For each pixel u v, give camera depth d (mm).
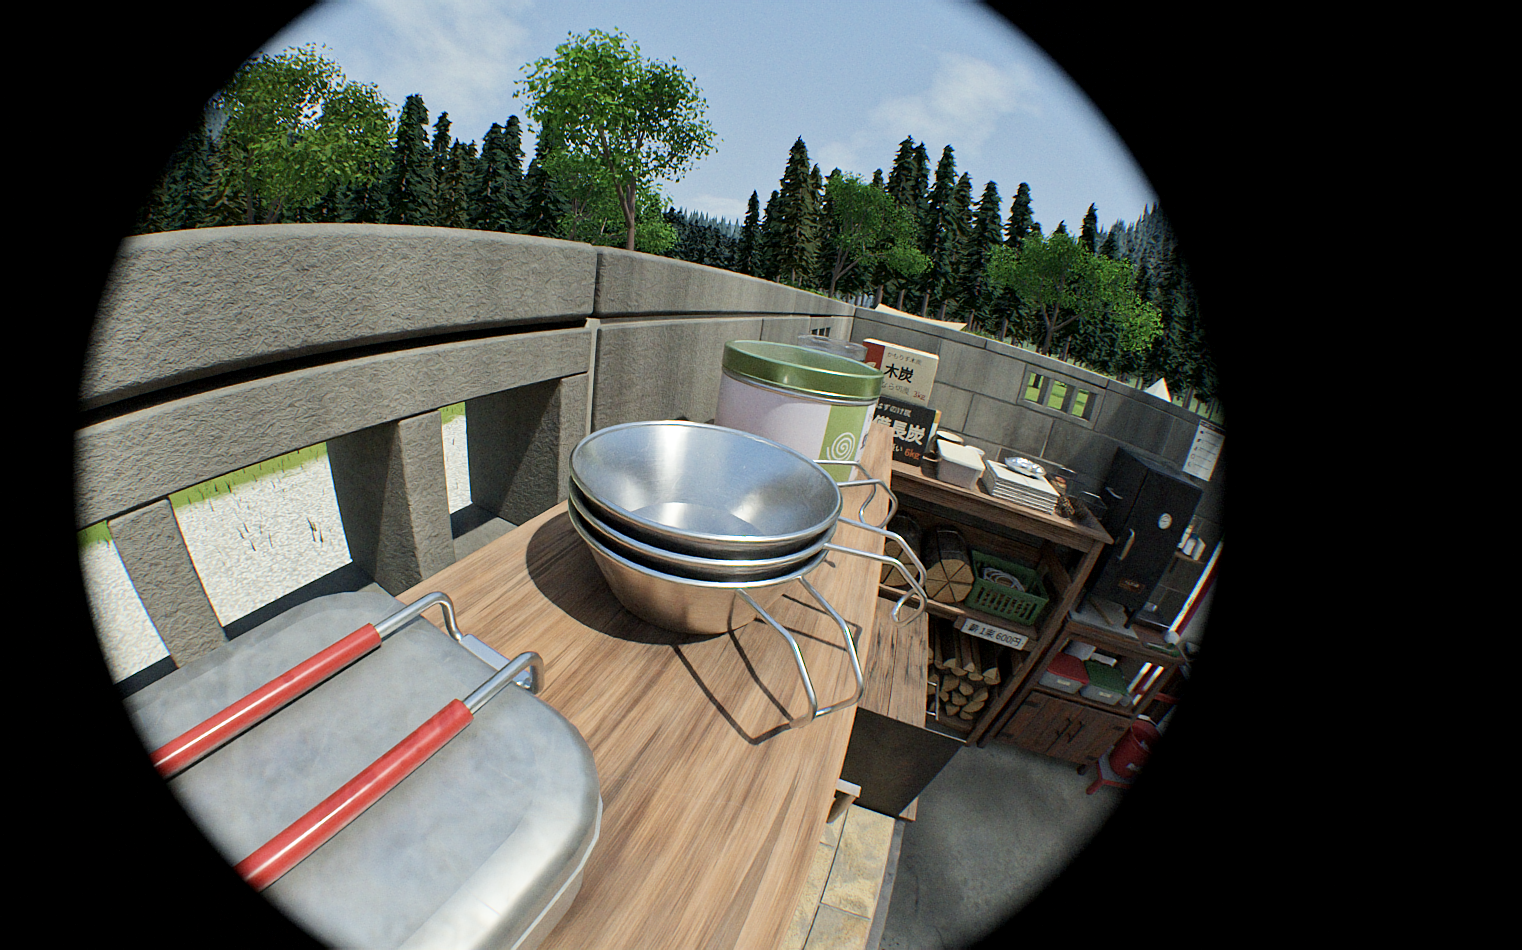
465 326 204
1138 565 1164
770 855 102
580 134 9810
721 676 170
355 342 157
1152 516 1101
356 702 77
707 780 126
